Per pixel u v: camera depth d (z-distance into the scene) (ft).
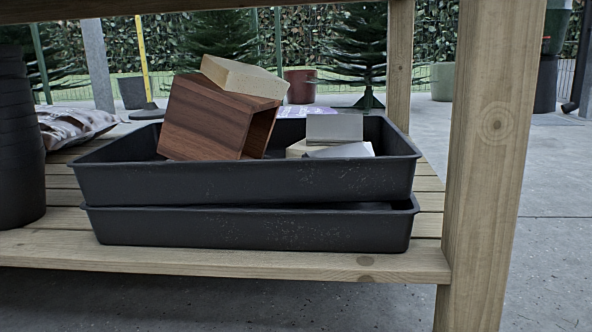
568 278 2.484
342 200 1.719
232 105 1.781
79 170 1.723
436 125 7.174
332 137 2.186
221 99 1.790
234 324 2.215
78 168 1.719
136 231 1.839
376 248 1.717
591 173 4.366
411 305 2.311
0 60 1.910
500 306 1.581
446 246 1.661
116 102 12.533
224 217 1.748
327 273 1.647
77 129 3.720
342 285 2.537
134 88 10.475
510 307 2.246
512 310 2.220
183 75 1.879
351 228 1.692
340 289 2.496
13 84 1.974
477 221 1.481
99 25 8.036
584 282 2.432
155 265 1.745
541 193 3.870
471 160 1.413
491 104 1.345
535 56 1.280
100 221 1.842
